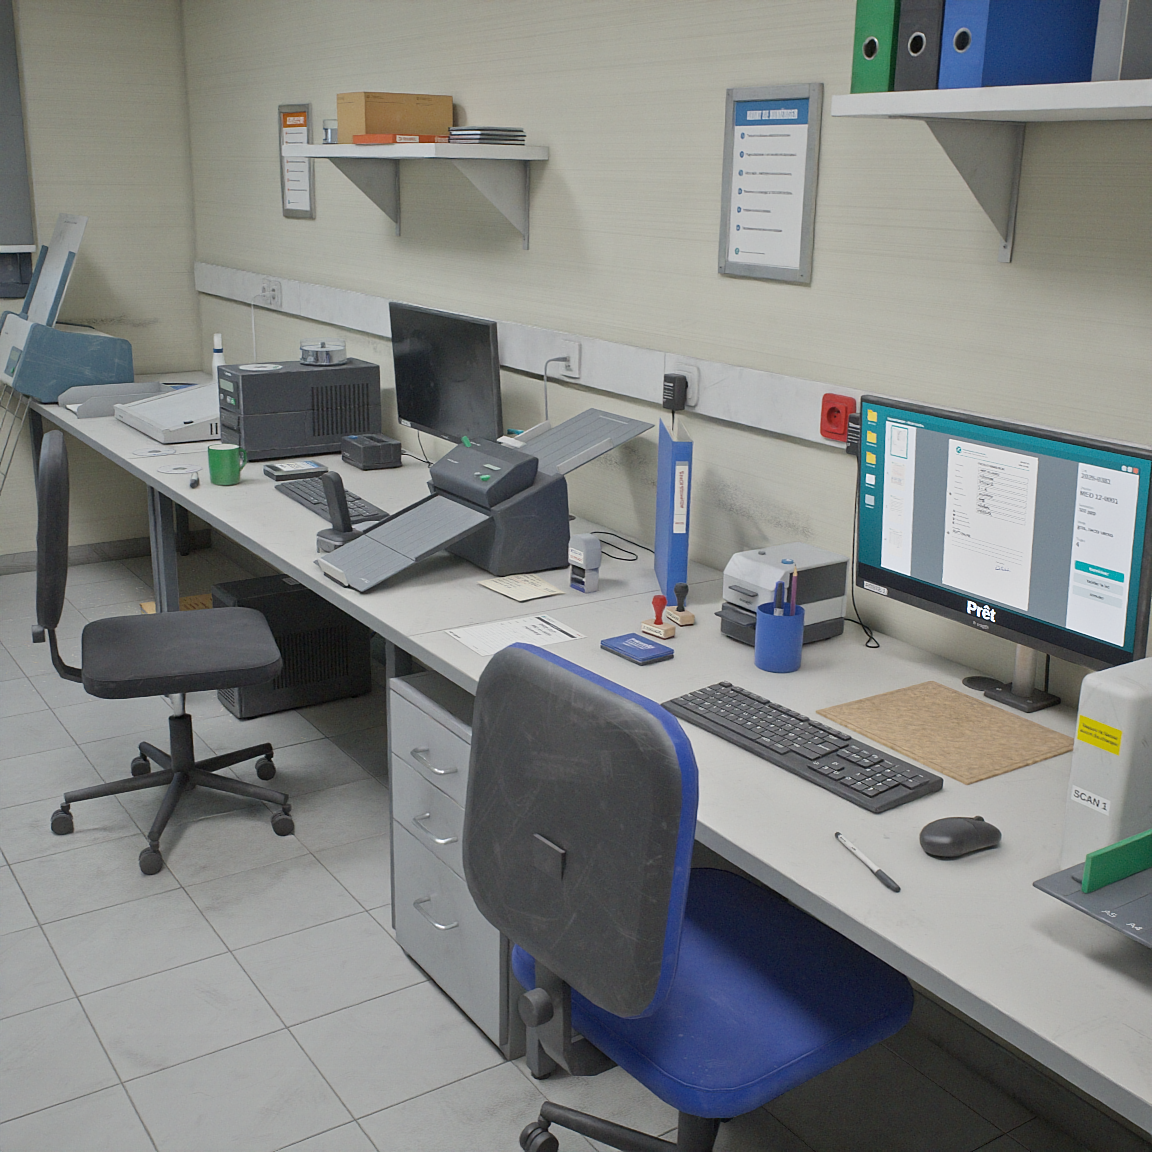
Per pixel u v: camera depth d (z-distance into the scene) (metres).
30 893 2.980
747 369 2.672
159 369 5.400
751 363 2.691
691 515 2.923
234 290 5.003
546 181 3.211
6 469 5.176
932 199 2.255
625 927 1.597
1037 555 1.950
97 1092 2.347
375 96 3.357
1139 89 1.594
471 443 2.929
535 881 1.736
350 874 3.085
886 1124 2.304
